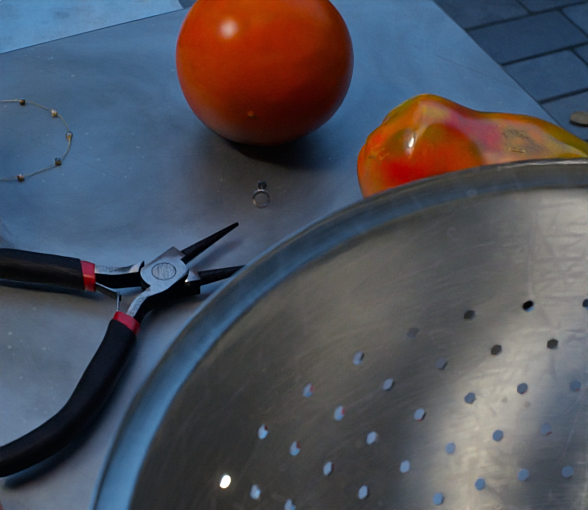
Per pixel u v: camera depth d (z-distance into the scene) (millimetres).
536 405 331
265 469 290
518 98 530
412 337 312
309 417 299
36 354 413
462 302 313
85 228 459
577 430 333
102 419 395
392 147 411
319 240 281
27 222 459
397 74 538
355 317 297
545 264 313
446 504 327
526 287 316
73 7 830
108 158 488
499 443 331
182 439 254
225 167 487
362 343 303
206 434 264
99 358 398
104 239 455
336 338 296
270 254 275
